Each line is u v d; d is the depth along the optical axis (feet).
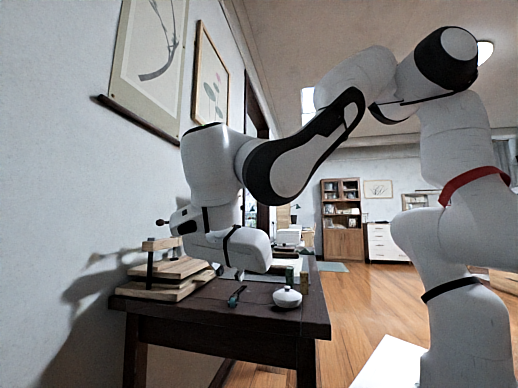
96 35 1.561
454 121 1.140
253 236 1.165
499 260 0.886
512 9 4.825
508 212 0.874
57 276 1.290
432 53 1.013
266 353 1.400
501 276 7.743
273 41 6.141
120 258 1.754
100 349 1.546
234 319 1.353
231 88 4.611
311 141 0.892
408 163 14.347
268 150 0.822
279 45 6.288
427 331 5.158
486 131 1.085
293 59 6.861
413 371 1.420
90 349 1.472
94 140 1.551
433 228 1.149
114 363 1.655
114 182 1.716
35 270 1.179
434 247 1.150
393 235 1.437
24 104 1.139
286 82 8.068
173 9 2.523
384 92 1.262
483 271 10.886
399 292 7.982
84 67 1.475
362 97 1.033
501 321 0.934
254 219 20.134
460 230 1.015
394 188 14.364
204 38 3.290
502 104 9.153
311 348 1.308
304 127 0.923
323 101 1.084
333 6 5.041
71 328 1.356
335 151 15.685
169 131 2.430
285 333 1.266
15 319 1.081
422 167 1.302
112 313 1.660
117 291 1.622
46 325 1.219
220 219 1.076
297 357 1.321
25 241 1.139
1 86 1.042
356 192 14.801
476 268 11.574
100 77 1.598
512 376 0.910
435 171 1.184
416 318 5.860
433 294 1.128
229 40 4.548
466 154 1.078
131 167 1.891
